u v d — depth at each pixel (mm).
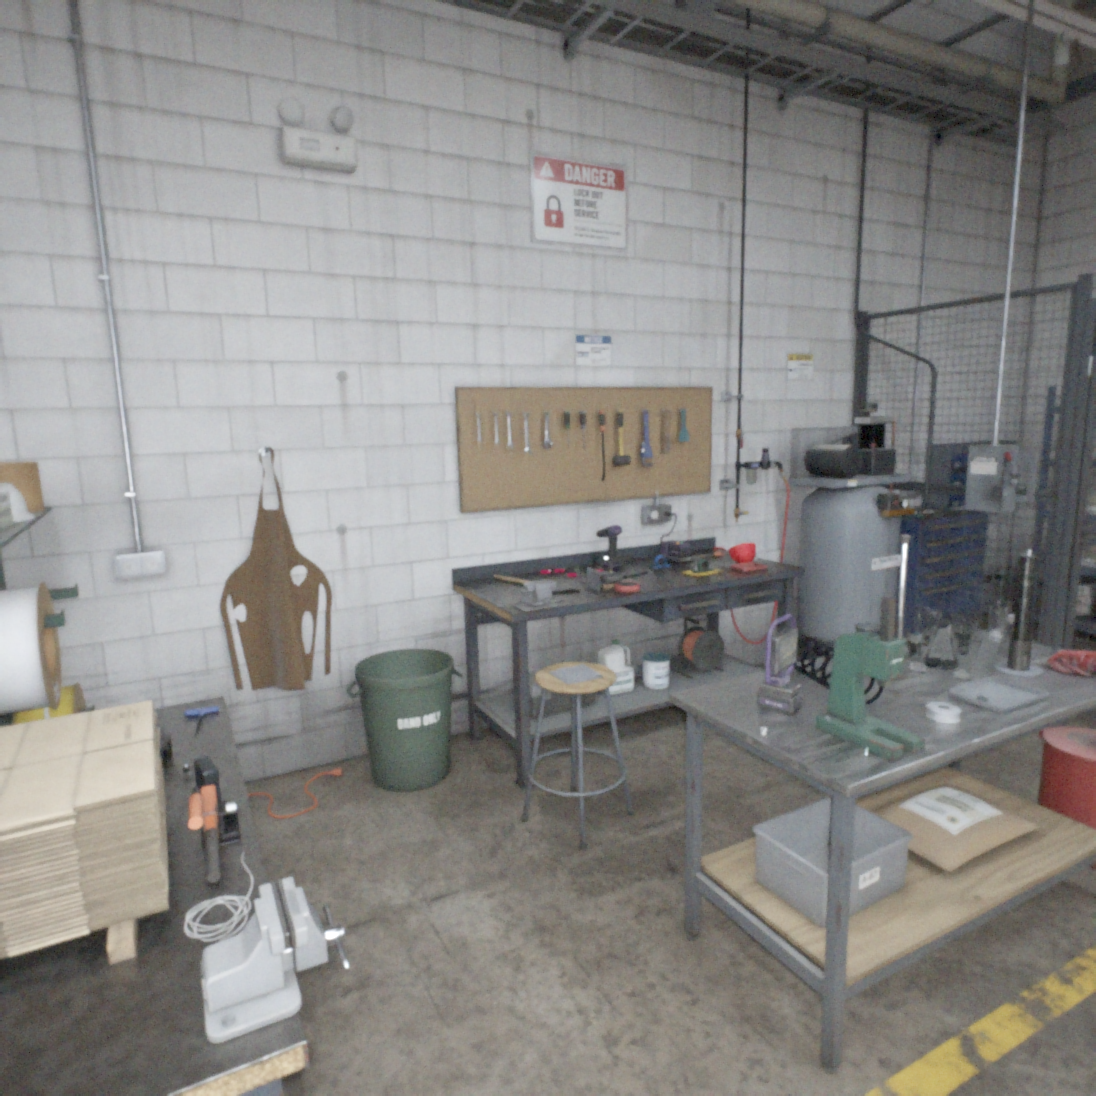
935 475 5616
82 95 2886
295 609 3575
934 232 5328
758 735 2019
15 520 2491
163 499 3241
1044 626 4182
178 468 3251
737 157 4420
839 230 4891
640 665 4509
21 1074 985
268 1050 1014
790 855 2168
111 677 3245
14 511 2501
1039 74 5626
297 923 1086
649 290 4264
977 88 5210
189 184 3117
